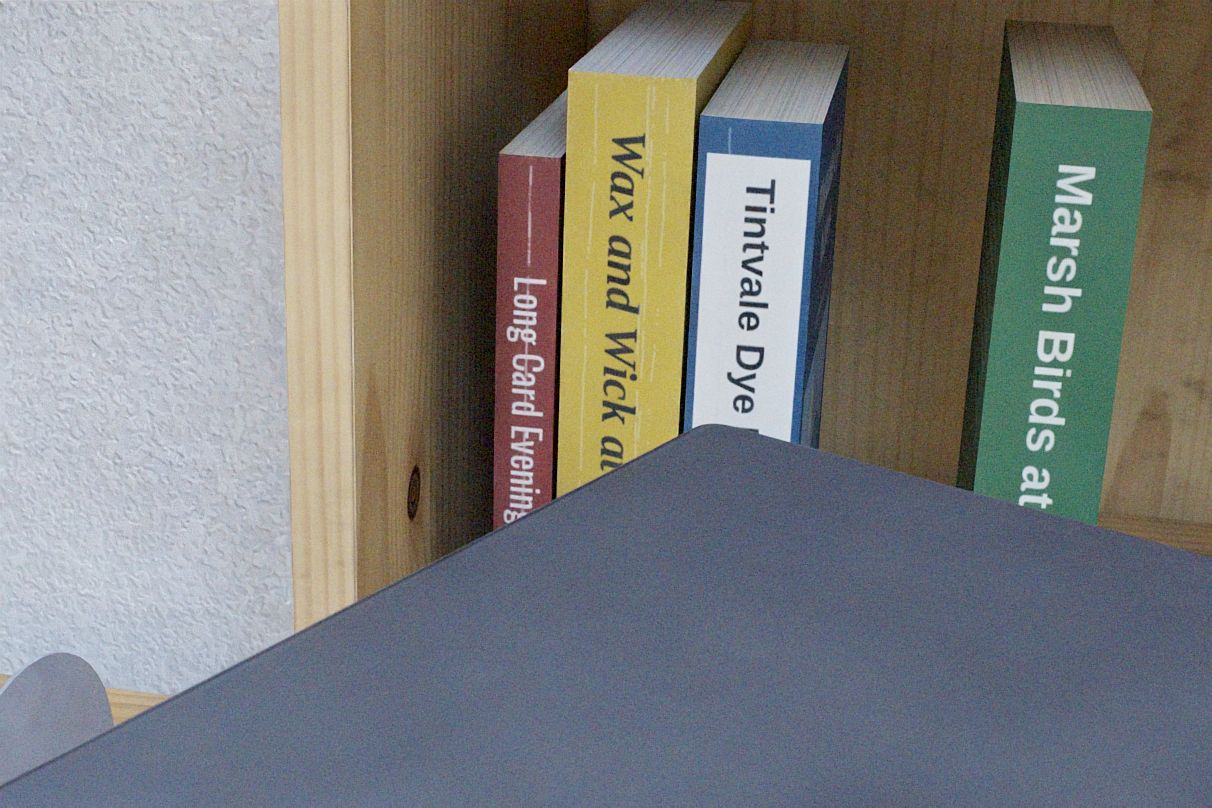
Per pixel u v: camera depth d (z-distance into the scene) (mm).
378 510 529
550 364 557
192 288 868
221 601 923
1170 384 783
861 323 797
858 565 345
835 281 793
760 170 526
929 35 752
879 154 772
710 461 390
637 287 544
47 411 904
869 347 800
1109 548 356
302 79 467
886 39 755
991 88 755
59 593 938
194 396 887
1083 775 279
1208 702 301
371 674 300
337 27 460
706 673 305
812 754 282
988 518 367
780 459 392
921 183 773
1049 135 509
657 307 545
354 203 479
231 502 903
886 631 321
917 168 771
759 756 281
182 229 859
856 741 286
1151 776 279
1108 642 320
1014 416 537
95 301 879
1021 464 542
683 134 526
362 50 473
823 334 647
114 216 863
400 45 506
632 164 532
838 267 791
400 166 518
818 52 627
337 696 293
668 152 529
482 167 614
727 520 362
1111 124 505
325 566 513
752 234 532
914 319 793
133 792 266
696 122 530
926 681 305
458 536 630
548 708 292
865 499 374
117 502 914
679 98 523
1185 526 794
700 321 544
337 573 513
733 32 605
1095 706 299
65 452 910
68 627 944
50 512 923
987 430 540
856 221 783
